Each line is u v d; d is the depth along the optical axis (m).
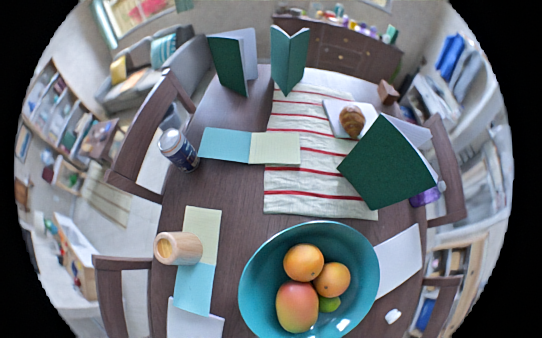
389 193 0.245
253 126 0.436
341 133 0.404
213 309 0.250
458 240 0.465
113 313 0.133
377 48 0.916
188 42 1.185
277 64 0.431
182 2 0.795
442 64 0.522
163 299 0.250
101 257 0.183
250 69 0.487
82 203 1.113
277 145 0.398
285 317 0.188
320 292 0.215
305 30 0.321
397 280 0.232
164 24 1.108
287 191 0.357
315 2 0.851
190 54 1.219
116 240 0.970
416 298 0.189
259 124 0.438
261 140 0.407
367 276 0.218
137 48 1.135
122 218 1.057
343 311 0.206
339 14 0.856
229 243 0.317
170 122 1.261
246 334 0.221
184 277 0.267
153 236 1.012
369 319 0.205
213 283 0.279
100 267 0.167
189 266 0.284
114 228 1.018
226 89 0.512
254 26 1.290
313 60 1.293
